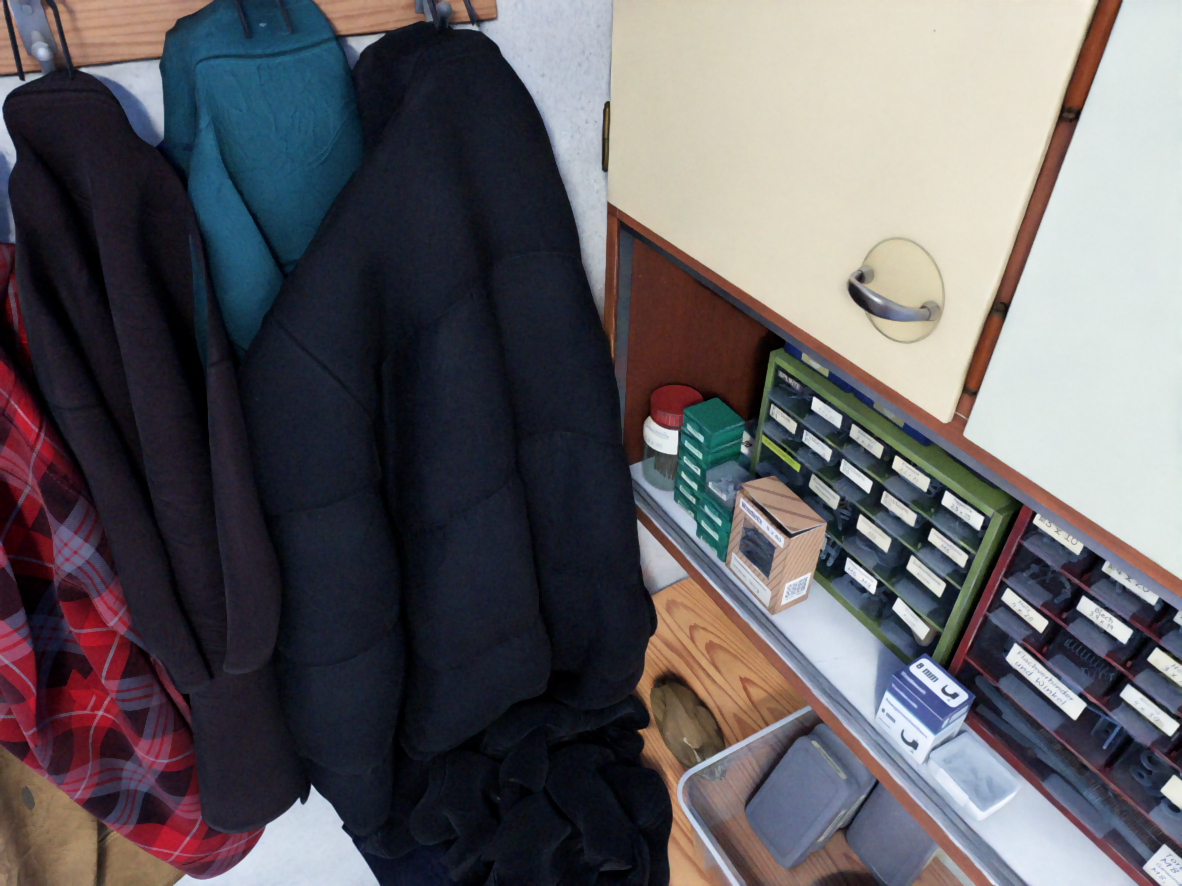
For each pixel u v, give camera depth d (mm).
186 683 771
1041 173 423
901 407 554
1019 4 399
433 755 1029
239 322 707
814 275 574
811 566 802
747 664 1337
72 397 651
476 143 702
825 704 742
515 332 759
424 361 723
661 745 1223
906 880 1029
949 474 665
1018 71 410
